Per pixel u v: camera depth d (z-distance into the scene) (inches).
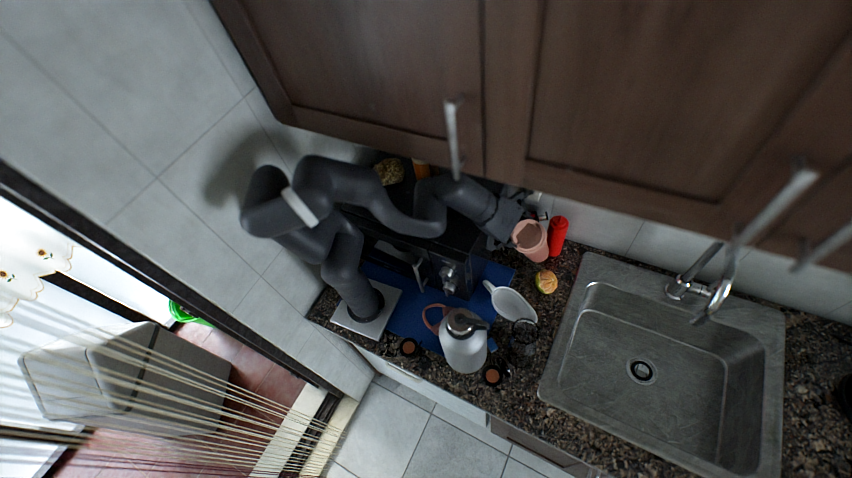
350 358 67.00
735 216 20.77
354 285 40.84
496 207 34.05
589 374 46.97
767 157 17.53
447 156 28.29
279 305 45.24
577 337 49.70
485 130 24.44
